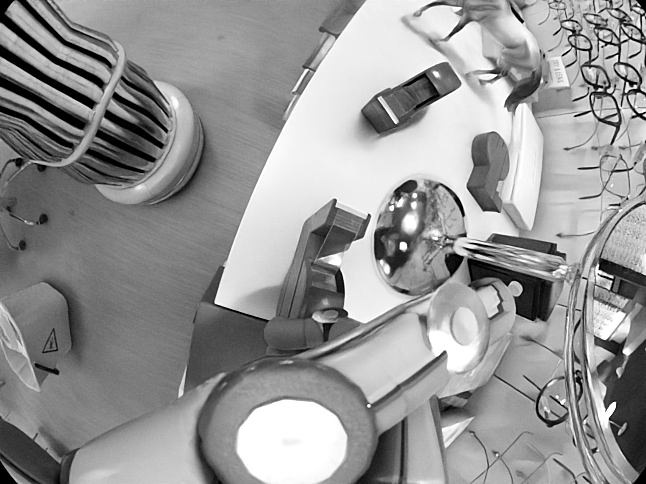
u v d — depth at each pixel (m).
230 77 0.752
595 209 0.168
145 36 0.535
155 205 0.751
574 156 0.209
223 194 0.840
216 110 0.766
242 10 0.670
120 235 0.708
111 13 0.360
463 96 0.222
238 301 0.177
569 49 0.145
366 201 0.199
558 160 0.244
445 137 0.219
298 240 0.186
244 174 0.854
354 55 0.172
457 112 0.221
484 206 0.247
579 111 0.183
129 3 0.389
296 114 0.168
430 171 0.218
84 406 0.621
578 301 0.171
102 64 0.159
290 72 0.828
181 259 0.820
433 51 0.199
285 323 0.088
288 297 0.153
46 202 0.501
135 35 0.507
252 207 0.170
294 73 0.834
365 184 0.196
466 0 0.106
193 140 0.605
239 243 0.171
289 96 0.850
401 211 0.192
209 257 0.859
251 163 0.855
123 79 0.246
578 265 0.074
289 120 0.167
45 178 0.475
